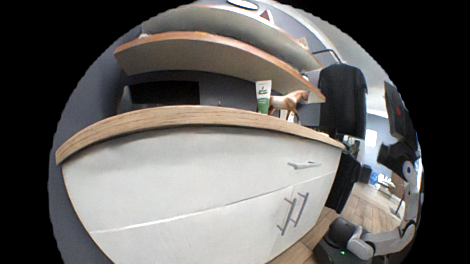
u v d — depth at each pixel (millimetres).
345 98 457
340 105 524
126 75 181
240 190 235
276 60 267
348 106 470
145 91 246
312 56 303
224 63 294
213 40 159
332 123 654
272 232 401
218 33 233
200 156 167
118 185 117
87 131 53
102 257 122
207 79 367
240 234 302
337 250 488
